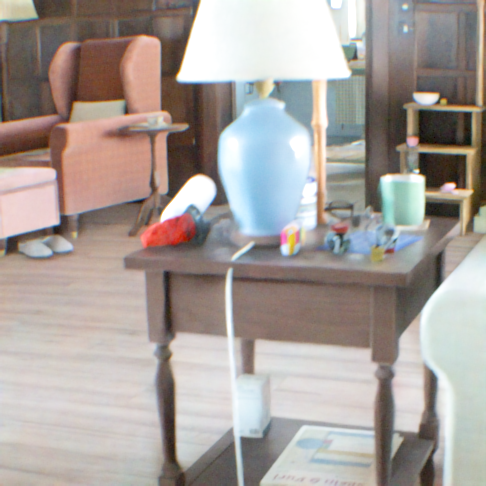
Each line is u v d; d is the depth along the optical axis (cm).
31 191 482.7
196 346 331.8
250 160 166.8
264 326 171.0
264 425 215.1
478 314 145.9
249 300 170.1
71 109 574.7
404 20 533.6
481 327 146.5
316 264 161.8
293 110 937.3
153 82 546.7
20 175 474.9
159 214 577.0
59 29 595.6
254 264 163.4
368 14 538.0
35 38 601.5
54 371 308.7
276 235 174.6
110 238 514.9
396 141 561.9
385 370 167.1
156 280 172.6
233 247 175.4
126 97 537.0
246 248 170.7
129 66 527.7
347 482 190.0
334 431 214.0
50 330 352.5
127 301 389.2
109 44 553.7
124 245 495.9
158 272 171.9
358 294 163.9
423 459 204.4
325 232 188.2
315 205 191.5
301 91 927.9
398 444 208.4
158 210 576.3
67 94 568.7
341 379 299.9
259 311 170.3
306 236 184.5
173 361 316.9
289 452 203.5
